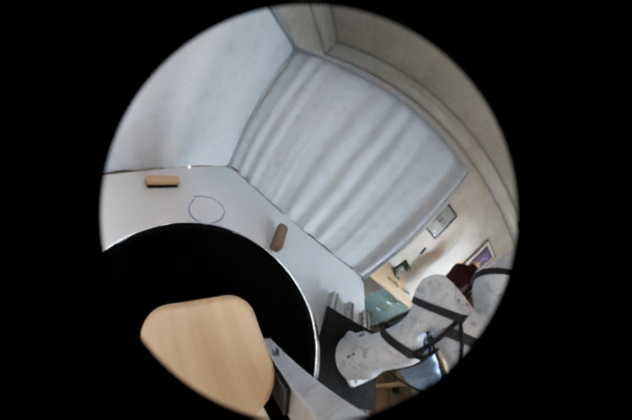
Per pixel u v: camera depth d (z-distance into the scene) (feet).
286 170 2.430
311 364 0.242
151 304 0.307
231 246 0.523
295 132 2.156
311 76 1.708
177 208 1.174
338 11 1.302
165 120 0.975
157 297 0.349
